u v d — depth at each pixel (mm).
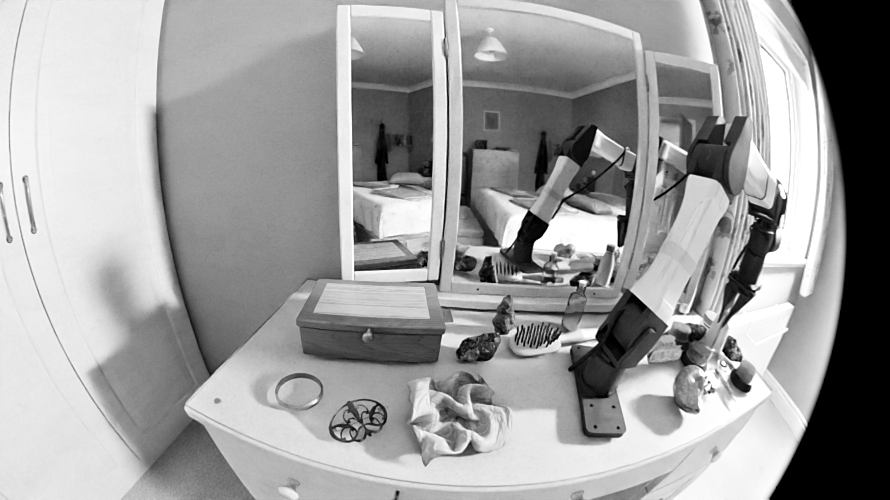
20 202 321
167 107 725
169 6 620
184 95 695
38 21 224
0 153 244
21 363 280
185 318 926
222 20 595
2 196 255
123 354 632
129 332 668
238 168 709
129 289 683
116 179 621
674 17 240
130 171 670
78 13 332
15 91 243
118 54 520
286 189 686
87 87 456
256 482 352
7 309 273
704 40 207
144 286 744
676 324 294
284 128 642
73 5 303
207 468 716
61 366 404
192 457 746
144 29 576
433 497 230
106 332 581
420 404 281
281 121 639
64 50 343
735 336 279
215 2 582
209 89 667
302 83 598
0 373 207
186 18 619
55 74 344
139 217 724
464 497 218
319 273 728
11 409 201
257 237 753
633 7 296
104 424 491
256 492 380
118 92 564
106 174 583
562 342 390
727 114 201
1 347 232
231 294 850
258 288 806
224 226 777
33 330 340
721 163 125
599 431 201
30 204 336
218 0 578
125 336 650
